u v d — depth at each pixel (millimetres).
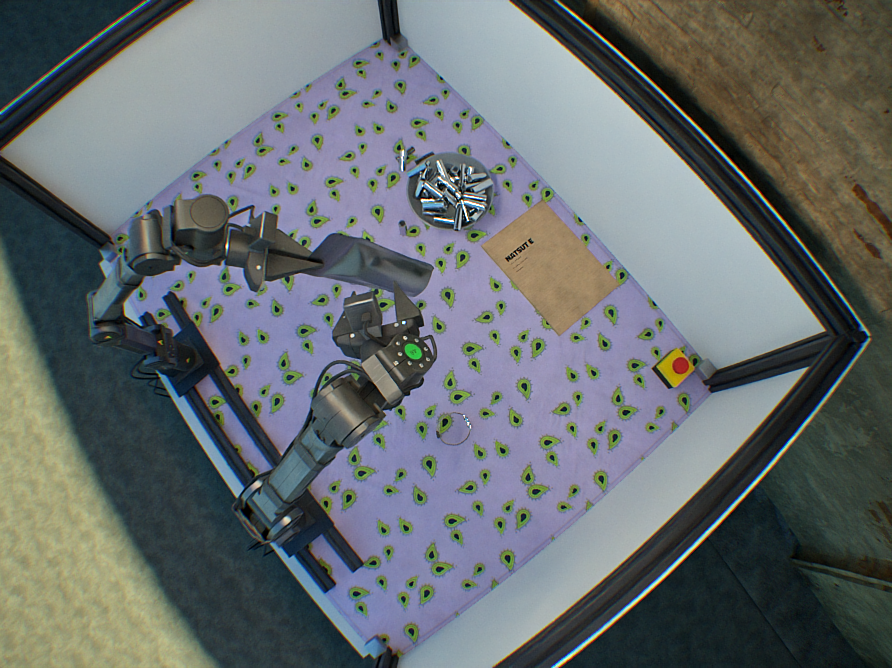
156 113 1153
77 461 2007
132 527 1952
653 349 1305
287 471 716
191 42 1055
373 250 817
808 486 1665
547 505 1219
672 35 965
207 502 1990
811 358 853
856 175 790
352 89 1467
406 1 1312
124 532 1945
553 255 1353
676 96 1085
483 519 1210
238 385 1273
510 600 1015
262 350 1294
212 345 1295
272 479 738
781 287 875
